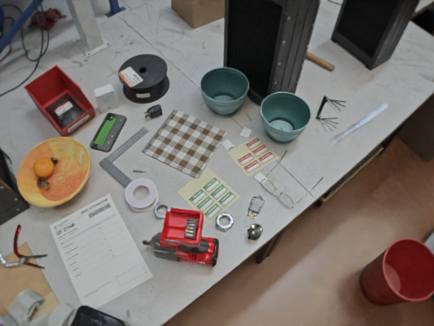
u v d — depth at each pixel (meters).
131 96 1.181
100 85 1.218
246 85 1.084
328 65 1.226
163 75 1.125
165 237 0.704
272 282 1.702
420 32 1.382
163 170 1.041
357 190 1.942
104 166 1.036
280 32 0.836
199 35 1.343
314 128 1.111
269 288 1.687
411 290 1.529
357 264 1.733
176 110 1.148
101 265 0.901
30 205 0.989
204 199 0.992
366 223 1.843
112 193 1.006
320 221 1.855
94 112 1.114
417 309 1.602
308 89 1.195
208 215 0.967
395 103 1.167
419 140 1.971
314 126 1.115
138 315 0.839
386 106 1.158
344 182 1.823
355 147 1.074
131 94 1.167
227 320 1.616
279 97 1.063
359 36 1.208
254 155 1.061
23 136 1.115
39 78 1.086
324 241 1.799
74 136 1.109
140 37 1.346
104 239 0.937
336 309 1.626
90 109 1.073
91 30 1.239
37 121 1.145
